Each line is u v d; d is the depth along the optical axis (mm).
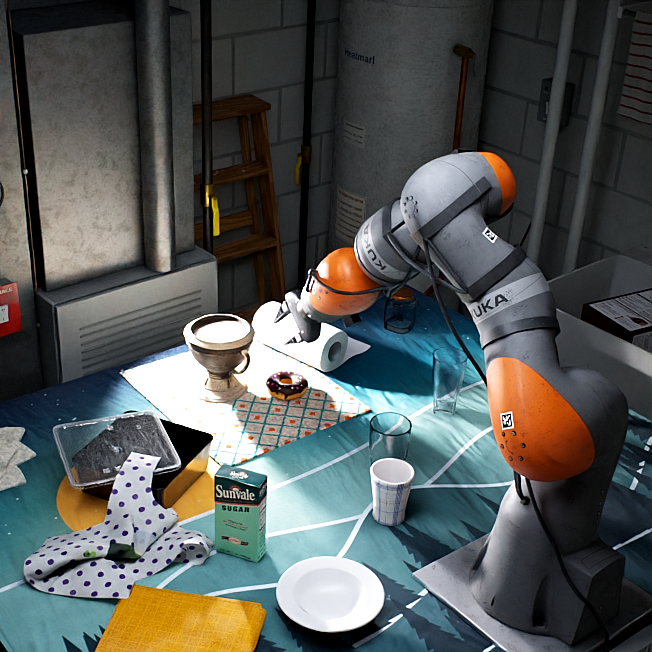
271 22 3536
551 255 3773
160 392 2470
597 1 3335
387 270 1945
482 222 1744
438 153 3534
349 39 3464
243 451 2278
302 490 2173
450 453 2309
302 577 1892
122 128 2558
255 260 3749
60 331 2577
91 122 2496
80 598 1876
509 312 1717
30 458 2230
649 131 3326
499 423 1701
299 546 2021
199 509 2106
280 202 3885
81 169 2529
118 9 2552
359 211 3674
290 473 2222
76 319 2594
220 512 1950
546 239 3770
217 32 3412
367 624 1848
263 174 3567
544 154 3338
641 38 2847
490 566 1867
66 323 2579
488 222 1790
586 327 2968
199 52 3398
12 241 2508
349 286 2054
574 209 3350
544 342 1701
